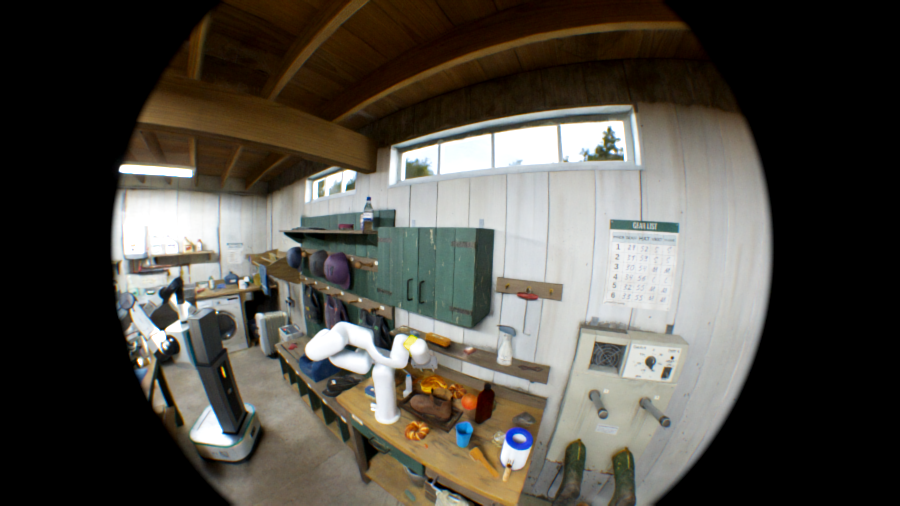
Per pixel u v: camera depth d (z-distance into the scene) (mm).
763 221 360
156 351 599
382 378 798
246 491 661
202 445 697
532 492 901
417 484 934
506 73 913
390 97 1168
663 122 582
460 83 1031
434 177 1292
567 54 703
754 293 388
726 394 412
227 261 2551
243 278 2769
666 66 520
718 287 495
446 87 1074
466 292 870
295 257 1947
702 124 483
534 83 865
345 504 821
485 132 1100
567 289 858
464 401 927
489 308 1044
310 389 1552
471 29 611
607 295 759
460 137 1184
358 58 805
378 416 843
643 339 611
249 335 2588
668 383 530
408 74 777
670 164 592
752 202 388
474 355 1025
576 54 688
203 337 871
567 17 433
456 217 1139
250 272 2840
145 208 1446
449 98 1122
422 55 735
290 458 1052
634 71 608
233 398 1013
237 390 1095
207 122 567
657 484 508
